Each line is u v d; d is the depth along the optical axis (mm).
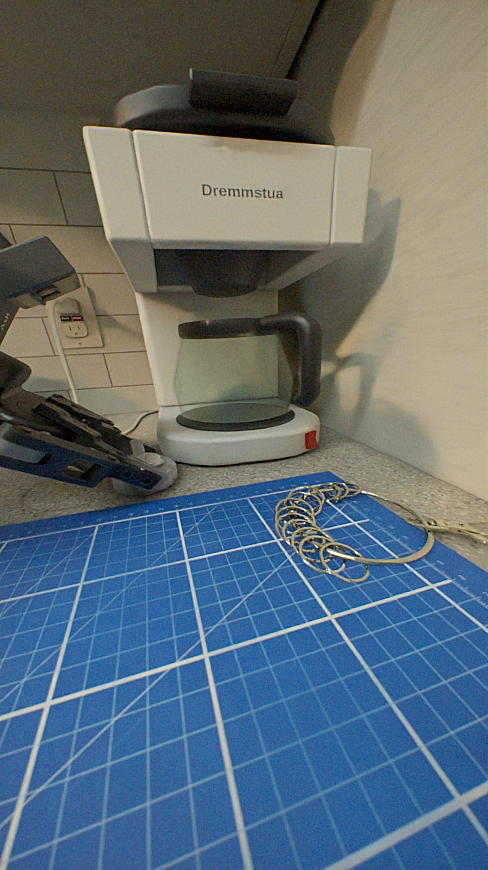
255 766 72
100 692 89
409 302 223
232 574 133
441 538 154
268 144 171
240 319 236
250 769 71
